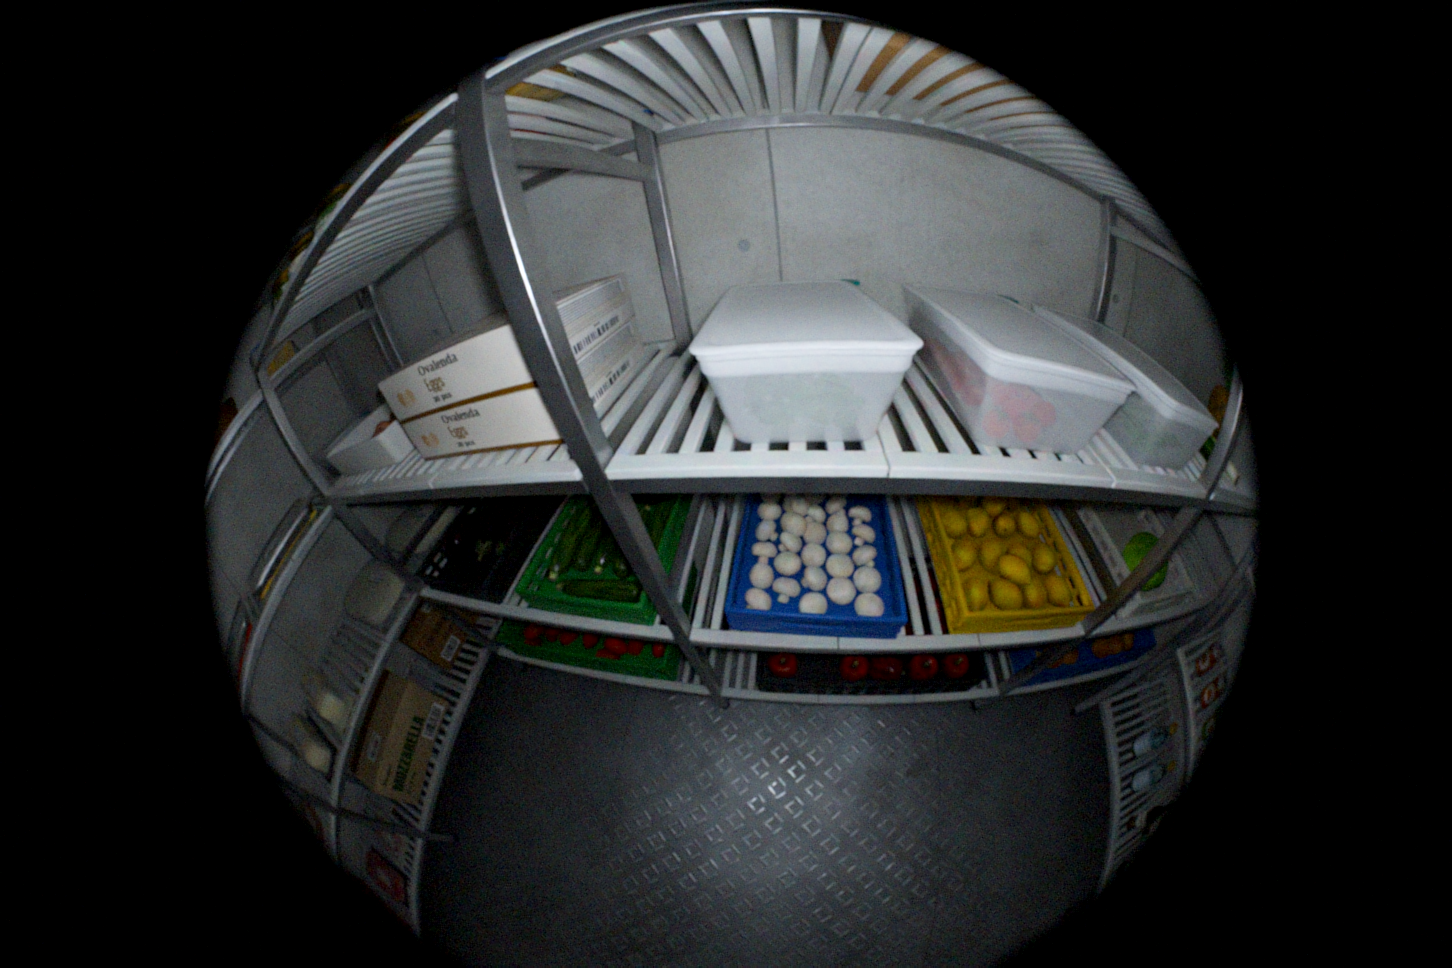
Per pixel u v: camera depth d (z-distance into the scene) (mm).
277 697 383
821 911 574
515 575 757
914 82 132
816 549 650
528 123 176
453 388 332
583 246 509
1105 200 193
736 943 521
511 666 1215
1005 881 478
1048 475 256
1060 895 316
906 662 878
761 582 630
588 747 986
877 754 884
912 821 719
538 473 346
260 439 405
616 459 341
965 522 645
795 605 621
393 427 426
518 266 188
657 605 536
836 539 660
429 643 928
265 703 308
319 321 520
